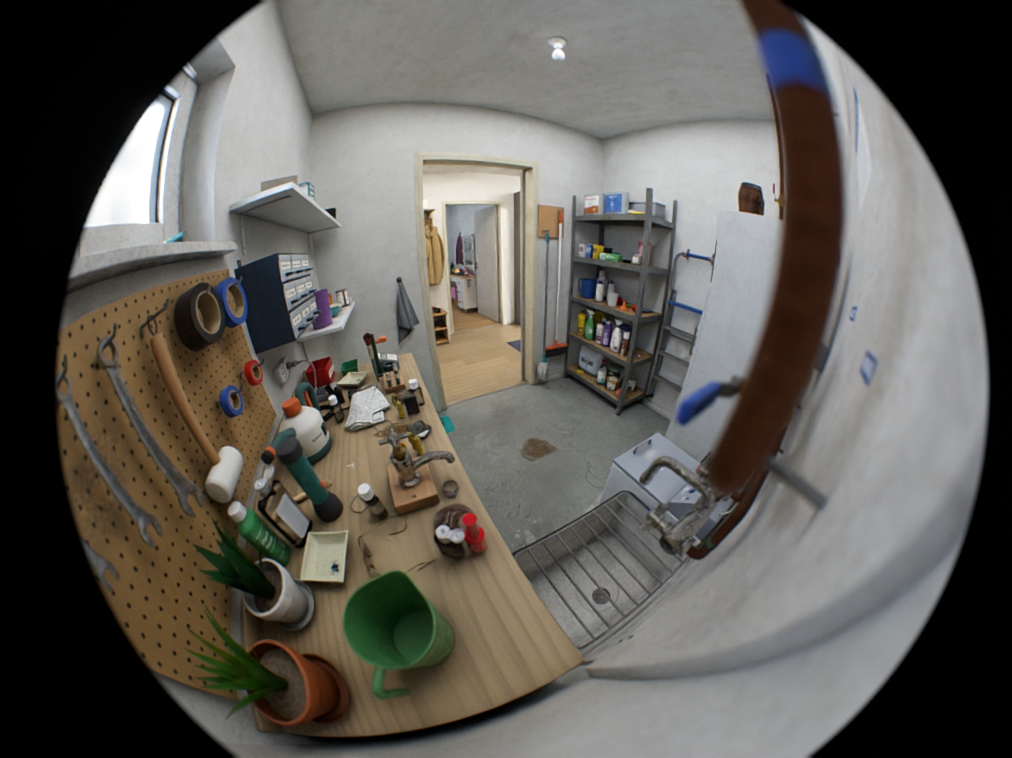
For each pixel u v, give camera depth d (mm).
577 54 550
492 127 1281
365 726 97
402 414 704
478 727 146
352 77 488
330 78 417
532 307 2212
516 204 3350
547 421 2119
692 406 127
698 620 105
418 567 354
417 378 919
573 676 261
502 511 1395
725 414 1071
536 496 1488
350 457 564
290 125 452
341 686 142
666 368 2011
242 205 300
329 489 470
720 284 929
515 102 1110
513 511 1396
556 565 764
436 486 512
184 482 129
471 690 187
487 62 639
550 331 2434
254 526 244
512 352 3334
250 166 304
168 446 130
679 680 68
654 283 1873
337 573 307
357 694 141
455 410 2246
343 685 145
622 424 2068
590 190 1901
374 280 1490
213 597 103
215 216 230
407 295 1651
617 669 134
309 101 516
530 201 1768
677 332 1733
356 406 692
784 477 83
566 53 552
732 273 857
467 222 4902
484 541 378
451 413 2208
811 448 137
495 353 3309
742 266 801
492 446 1866
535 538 1245
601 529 840
